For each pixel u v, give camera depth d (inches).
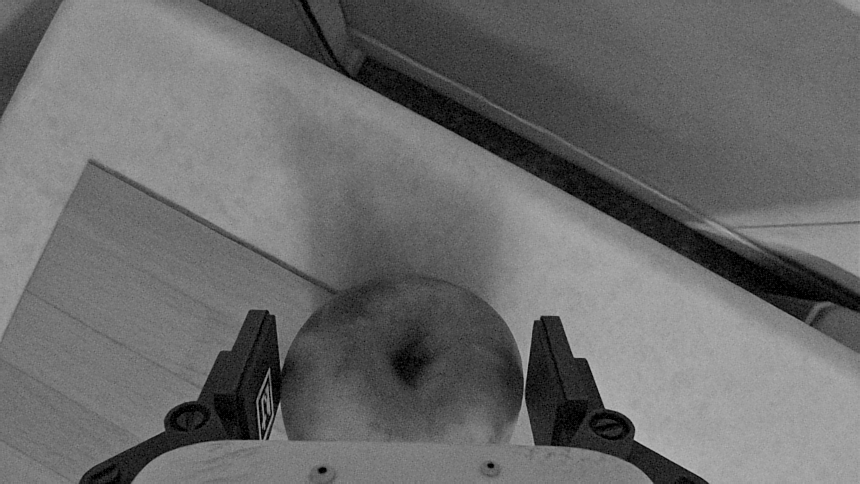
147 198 9.32
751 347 9.41
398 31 35.72
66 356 9.32
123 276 9.32
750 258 42.86
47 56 9.38
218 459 4.57
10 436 9.32
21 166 9.36
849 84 17.65
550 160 43.58
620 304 9.40
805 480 9.42
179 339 9.33
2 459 9.32
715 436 9.41
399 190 9.38
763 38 17.89
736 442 9.41
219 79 9.37
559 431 6.20
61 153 9.37
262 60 9.40
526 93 34.87
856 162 21.97
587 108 32.05
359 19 37.24
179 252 9.33
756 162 27.10
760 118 22.90
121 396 9.33
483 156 9.56
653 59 22.98
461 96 41.41
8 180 9.36
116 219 9.32
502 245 9.39
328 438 6.77
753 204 32.71
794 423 9.41
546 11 23.75
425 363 7.27
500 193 9.39
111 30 9.36
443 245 9.39
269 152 9.38
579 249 9.40
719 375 9.41
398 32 35.90
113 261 9.32
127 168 9.37
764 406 9.41
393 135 9.38
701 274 9.57
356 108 9.41
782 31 17.04
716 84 22.22
